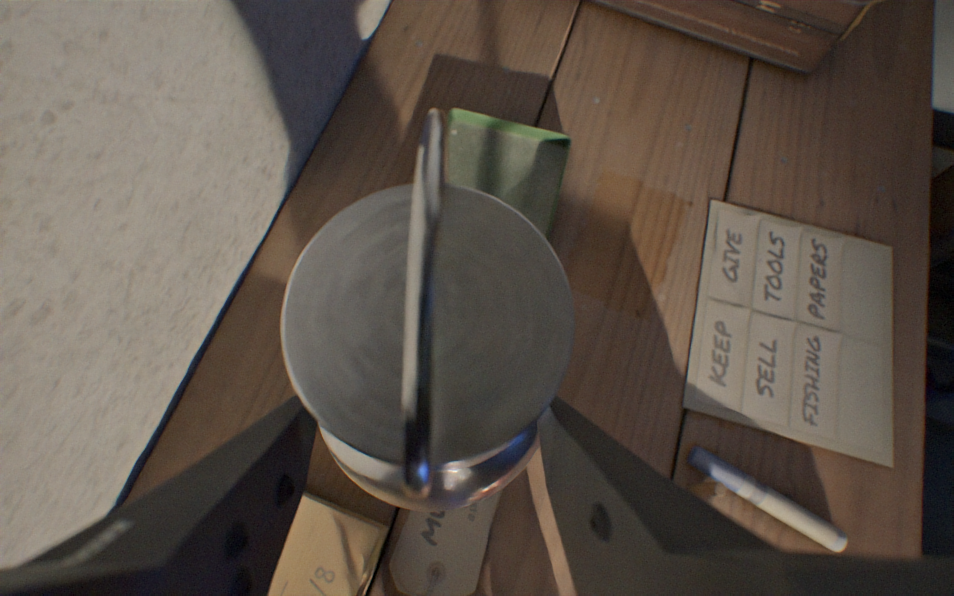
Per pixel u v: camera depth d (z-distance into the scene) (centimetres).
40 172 25.6
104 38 26.7
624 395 43.3
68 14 24.6
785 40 52.7
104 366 33.6
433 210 7.3
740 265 47.7
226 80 36.3
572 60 55.5
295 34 42.5
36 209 26.0
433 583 37.8
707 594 6.3
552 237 48.1
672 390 43.6
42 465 31.3
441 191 7.6
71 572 5.5
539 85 54.1
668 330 45.4
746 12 51.7
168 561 6.6
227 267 43.4
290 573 34.5
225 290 44.2
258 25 37.8
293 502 10.6
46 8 23.6
